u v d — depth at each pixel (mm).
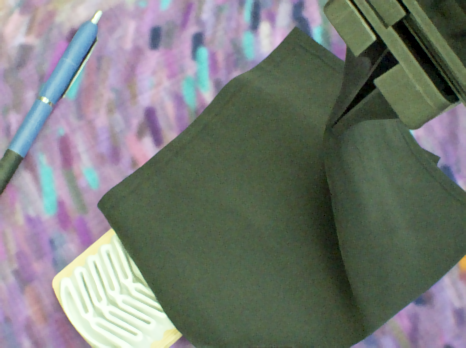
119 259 484
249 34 545
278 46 541
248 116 499
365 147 469
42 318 494
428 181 504
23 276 501
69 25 545
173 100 532
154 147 523
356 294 470
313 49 541
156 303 470
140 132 526
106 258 476
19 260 503
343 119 421
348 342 482
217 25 546
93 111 529
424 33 322
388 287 469
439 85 321
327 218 495
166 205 479
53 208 512
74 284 482
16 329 492
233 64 539
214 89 534
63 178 517
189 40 543
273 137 493
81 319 478
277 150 490
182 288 464
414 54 320
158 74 536
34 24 545
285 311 480
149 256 465
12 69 536
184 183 486
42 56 539
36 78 535
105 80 535
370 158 473
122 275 474
